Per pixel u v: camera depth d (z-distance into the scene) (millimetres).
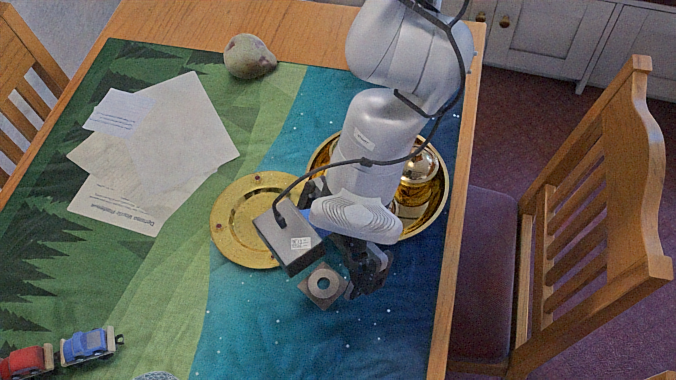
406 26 450
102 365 703
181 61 983
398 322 722
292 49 992
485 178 1723
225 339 717
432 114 491
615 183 783
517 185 1706
